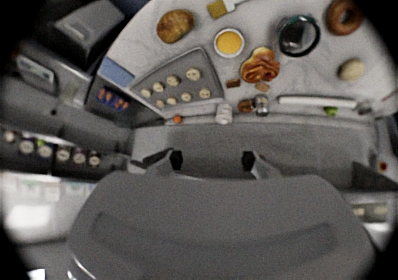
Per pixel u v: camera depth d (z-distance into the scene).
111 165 1.066
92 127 0.823
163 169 0.095
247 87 0.400
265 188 0.052
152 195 0.054
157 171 0.081
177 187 0.058
